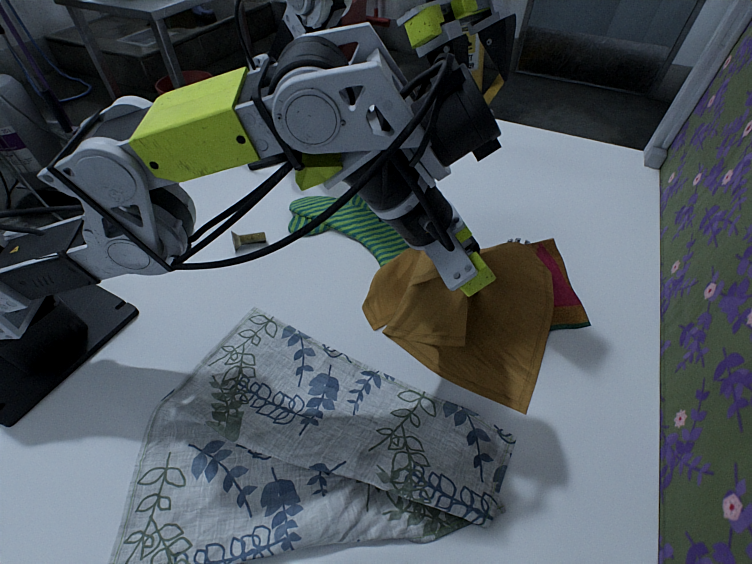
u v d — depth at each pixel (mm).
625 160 728
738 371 318
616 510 352
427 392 428
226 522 346
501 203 645
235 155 258
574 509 353
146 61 2686
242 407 413
